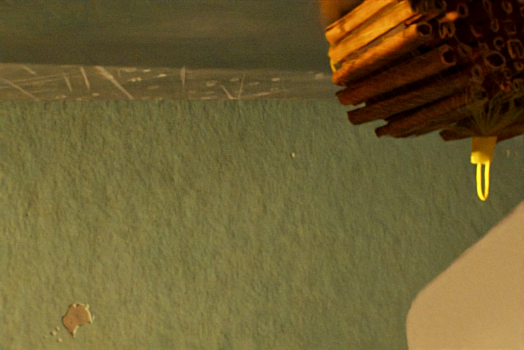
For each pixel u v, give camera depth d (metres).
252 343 0.606
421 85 0.454
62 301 0.551
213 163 0.624
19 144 0.561
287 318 0.624
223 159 0.628
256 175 0.638
